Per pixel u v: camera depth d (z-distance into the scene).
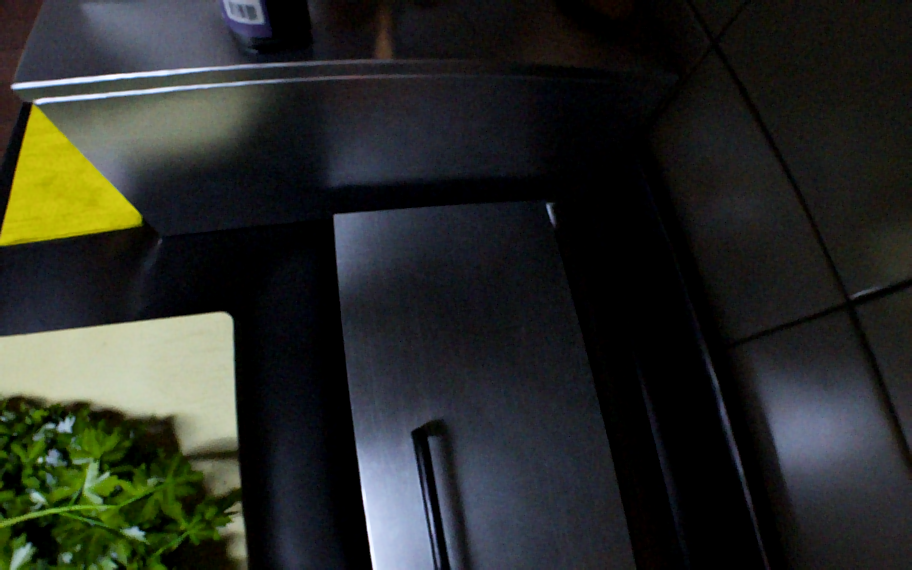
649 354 0.364
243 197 0.326
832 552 0.219
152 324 0.306
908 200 0.171
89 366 0.286
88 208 0.342
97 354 0.290
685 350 0.317
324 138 0.283
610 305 0.407
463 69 0.249
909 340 0.177
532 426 0.318
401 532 0.276
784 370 0.250
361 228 0.351
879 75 0.175
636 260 0.369
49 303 0.313
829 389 0.220
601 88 0.283
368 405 0.303
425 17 0.251
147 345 0.300
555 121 0.311
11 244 0.322
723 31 0.262
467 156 0.336
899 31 0.163
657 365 0.354
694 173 0.310
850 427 0.208
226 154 0.275
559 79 0.269
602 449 0.321
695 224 0.317
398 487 0.286
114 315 0.321
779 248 0.246
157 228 0.337
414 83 0.253
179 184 0.292
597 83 0.277
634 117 0.319
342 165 0.316
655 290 0.347
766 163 0.247
